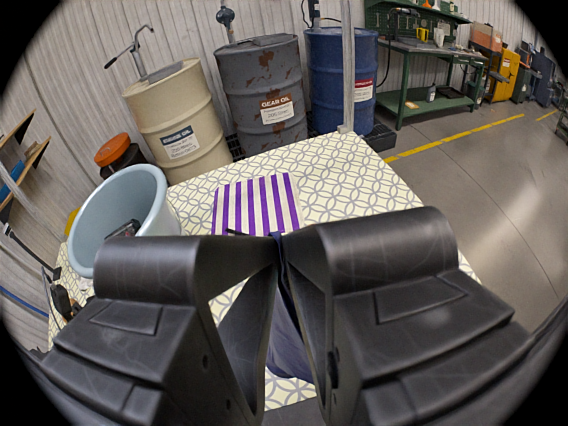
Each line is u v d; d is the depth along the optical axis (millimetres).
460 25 1810
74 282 565
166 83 1034
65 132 1345
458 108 2415
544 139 1899
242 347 51
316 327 56
